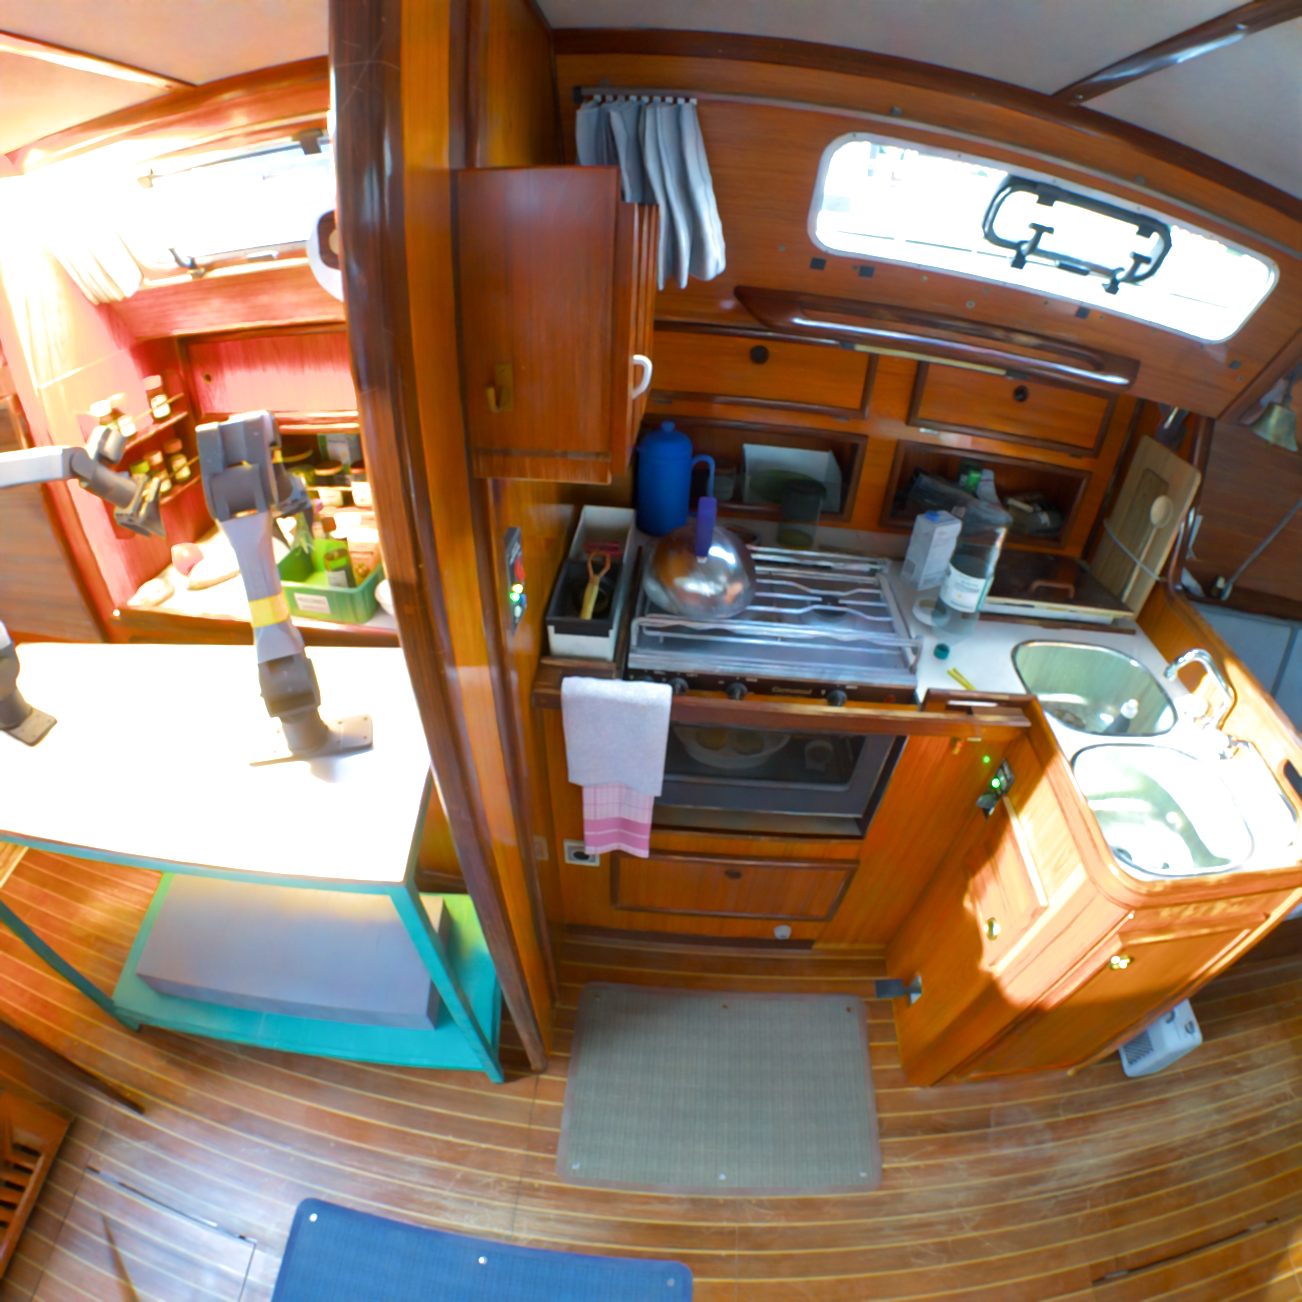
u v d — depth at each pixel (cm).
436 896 150.9
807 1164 114.3
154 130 68.3
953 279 93.6
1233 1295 72.3
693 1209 106.4
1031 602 129.3
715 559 110.1
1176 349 95.3
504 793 84.4
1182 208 70.3
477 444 60.2
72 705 87.2
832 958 158.2
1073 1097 121.5
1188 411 113.8
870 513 157.6
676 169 74.4
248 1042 113.6
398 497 47.4
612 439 59.4
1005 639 125.8
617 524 136.7
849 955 158.9
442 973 87.6
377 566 118.7
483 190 46.3
